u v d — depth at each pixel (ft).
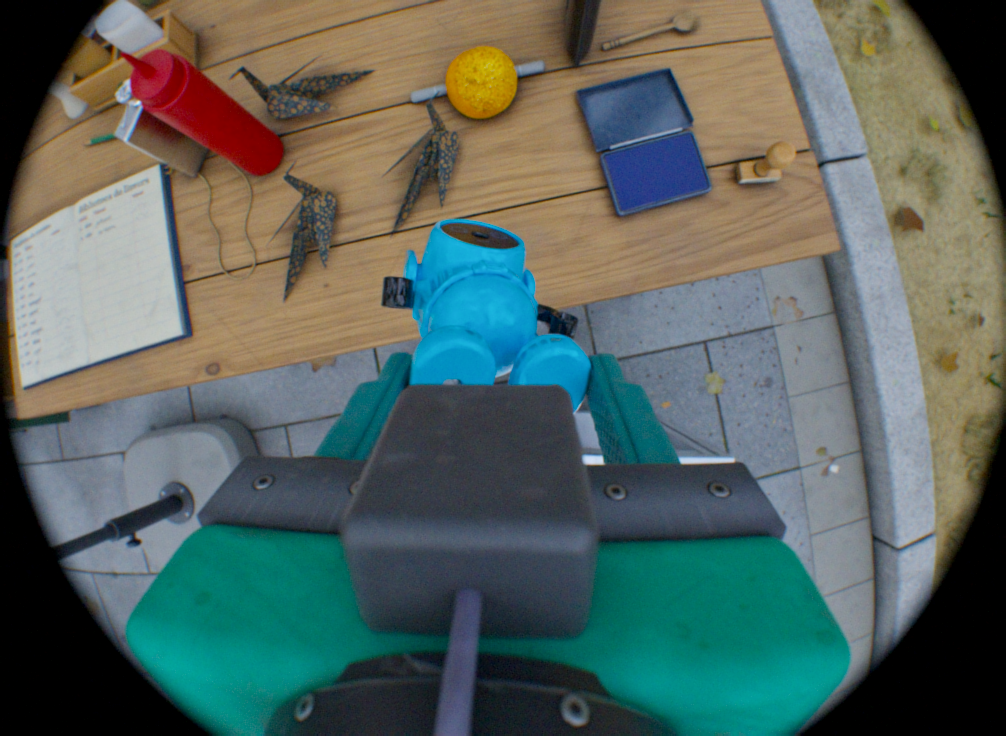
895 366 3.420
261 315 1.567
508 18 1.593
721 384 3.856
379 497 0.178
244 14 1.654
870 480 3.658
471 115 1.529
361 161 1.584
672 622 0.191
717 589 0.205
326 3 1.636
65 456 4.132
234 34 1.650
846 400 3.788
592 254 1.523
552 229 1.535
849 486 3.734
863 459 3.732
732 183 1.515
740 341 3.878
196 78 1.108
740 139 1.523
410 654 0.168
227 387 4.080
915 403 3.389
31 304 1.595
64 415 3.411
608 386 0.485
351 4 1.630
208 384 4.092
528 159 1.555
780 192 1.504
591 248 1.524
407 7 1.621
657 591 0.207
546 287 1.523
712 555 0.225
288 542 0.235
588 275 1.519
